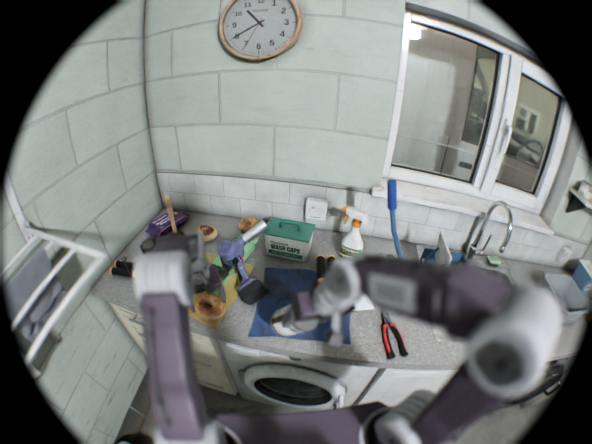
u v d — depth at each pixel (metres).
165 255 0.373
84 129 0.649
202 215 1.243
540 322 0.145
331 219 1.160
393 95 0.805
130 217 1.033
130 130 0.903
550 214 0.916
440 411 0.252
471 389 0.206
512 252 1.062
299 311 0.474
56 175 0.576
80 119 0.614
